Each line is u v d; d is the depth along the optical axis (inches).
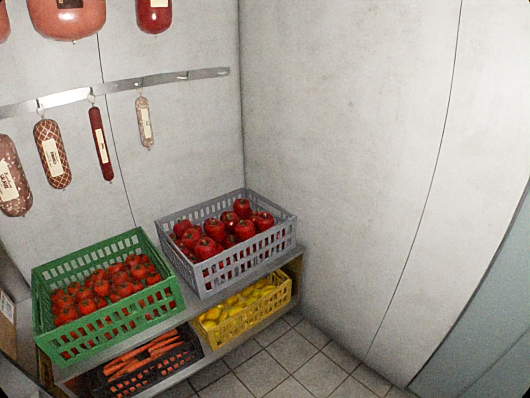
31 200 28.09
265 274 42.48
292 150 43.39
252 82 45.21
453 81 21.99
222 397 40.72
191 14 36.69
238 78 47.01
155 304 31.88
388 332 39.06
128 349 29.55
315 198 42.94
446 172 25.78
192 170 48.16
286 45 36.69
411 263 32.60
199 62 41.10
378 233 35.52
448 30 20.34
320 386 42.47
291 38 35.53
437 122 24.85
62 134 31.52
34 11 20.23
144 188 43.22
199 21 38.03
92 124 30.87
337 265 43.85
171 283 32.44
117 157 38.41
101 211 39.41
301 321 55.90
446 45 21.10
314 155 40.13
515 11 15.64
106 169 34.10
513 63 17.16
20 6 22.46
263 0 36.47
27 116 27.45
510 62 17.31
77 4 21.87
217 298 37.72
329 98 34.57
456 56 20.79
